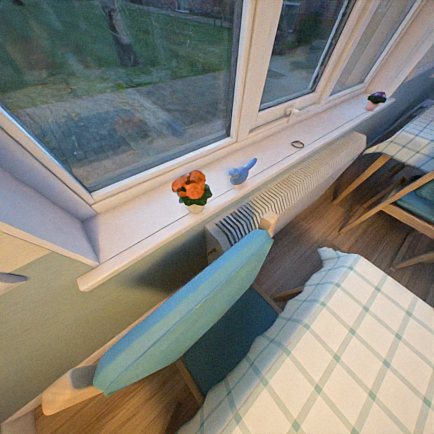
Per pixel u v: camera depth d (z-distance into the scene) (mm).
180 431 353
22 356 409
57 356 543
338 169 881
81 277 333
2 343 329
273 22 387
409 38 832
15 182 261
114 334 785
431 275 1185
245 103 482
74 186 349
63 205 355
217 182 511
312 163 785
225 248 546
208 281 266
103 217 420
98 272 340
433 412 294
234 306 628
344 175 1811
